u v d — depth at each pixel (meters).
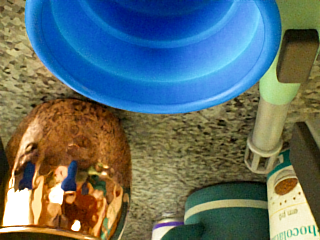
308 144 0.064
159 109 0.167
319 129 0.066
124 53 0.173
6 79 0.293
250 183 0.401
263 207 0.388
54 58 0.148
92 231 0.260
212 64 0.165
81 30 0.161
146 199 0.464
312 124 0.068
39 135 0.277
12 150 0.279
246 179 0.401
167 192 0.443
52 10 0.143
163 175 0.408
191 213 0.417
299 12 0.181
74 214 0.255
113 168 0.280
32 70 0.282
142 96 0.169
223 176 0.400
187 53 0.172
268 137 0.282
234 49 0.157
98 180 0.269
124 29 0.174
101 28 0.168
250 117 0.311
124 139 0.306
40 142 0.272
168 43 0.175
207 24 0.170
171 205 0.474
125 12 0.179
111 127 0.298
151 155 0.374
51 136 0.274
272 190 0.341
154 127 0.333
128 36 0.174
